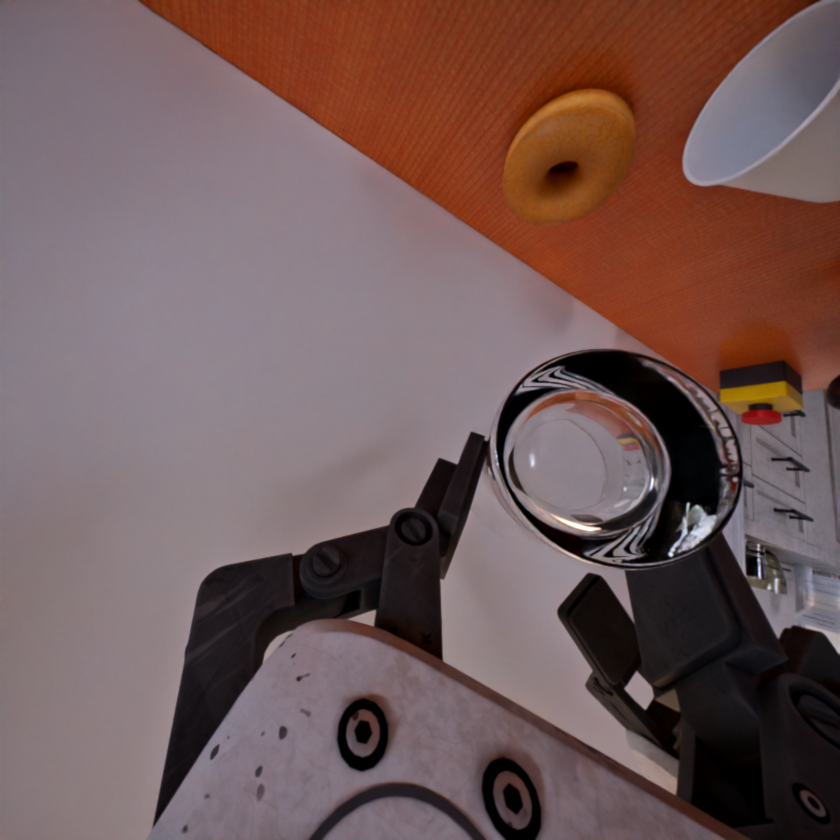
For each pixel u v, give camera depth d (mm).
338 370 272
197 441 221
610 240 336
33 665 176
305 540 245
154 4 235
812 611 1273
